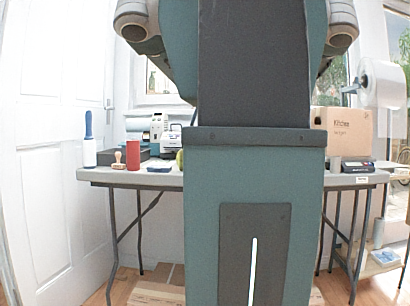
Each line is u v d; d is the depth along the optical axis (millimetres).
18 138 878
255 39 264
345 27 417
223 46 267
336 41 458
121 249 1831
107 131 1653
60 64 1146
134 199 1793
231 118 272
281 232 259
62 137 1196
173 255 1801
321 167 253
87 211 1424
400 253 1642
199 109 275
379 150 1633
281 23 260
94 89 1480
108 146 1670
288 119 267
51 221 1096
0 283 1179
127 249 1827
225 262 266
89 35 1370
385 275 1415
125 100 1749
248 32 264
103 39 1529
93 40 1418
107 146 1657
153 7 440
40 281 959
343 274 1589
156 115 1521
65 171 1224
